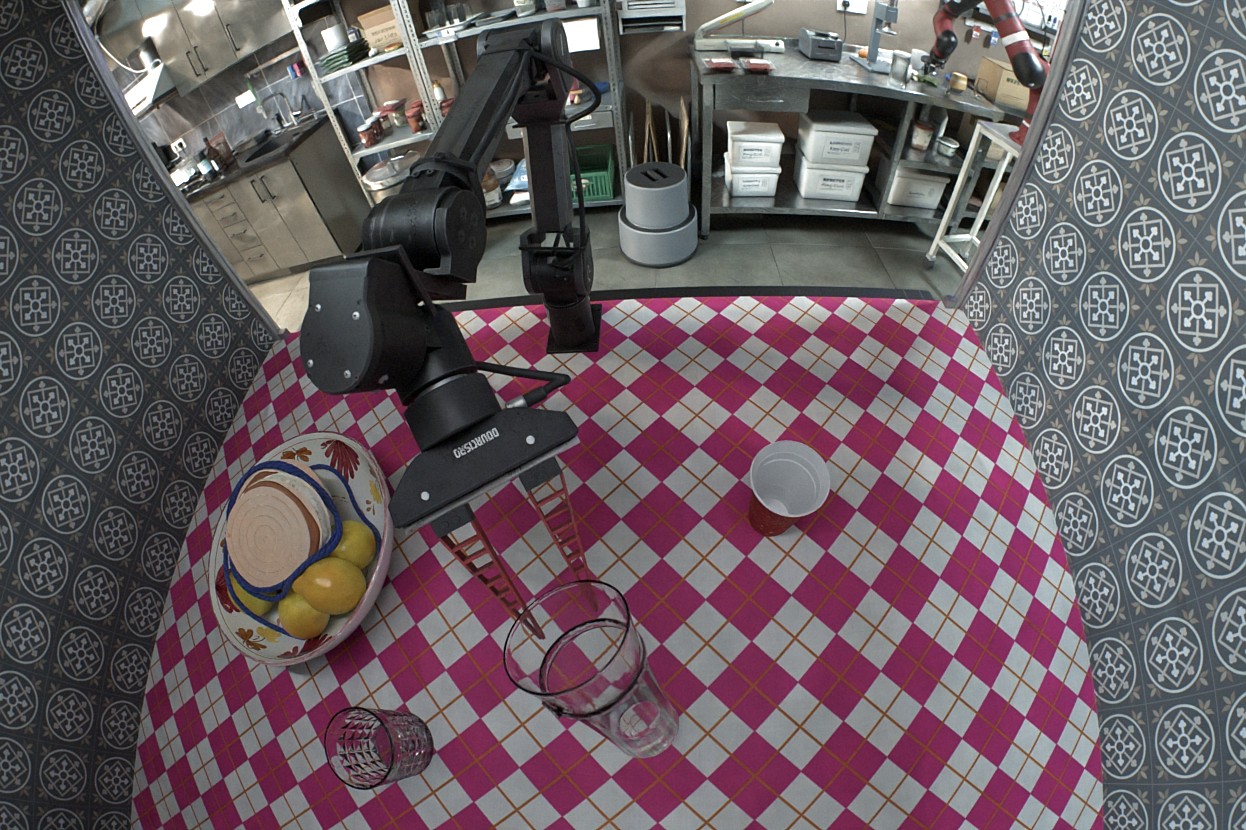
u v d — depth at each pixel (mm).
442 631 450
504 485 552
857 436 542
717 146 2438
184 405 553
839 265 2054
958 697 345
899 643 393
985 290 582
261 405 681
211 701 383
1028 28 1340
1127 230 283
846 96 2061
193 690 389
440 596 474
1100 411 357
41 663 215
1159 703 195
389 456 592
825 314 669
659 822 323
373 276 209
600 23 1584
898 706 355
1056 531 422
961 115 1982
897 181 1908
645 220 1967
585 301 616
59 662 245
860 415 559
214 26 1276
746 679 398
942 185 1871
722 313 686
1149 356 278
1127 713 234
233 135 2112
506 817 331
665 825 320
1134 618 266
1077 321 389
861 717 357
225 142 1906
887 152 1829
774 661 405
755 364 624
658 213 1923
